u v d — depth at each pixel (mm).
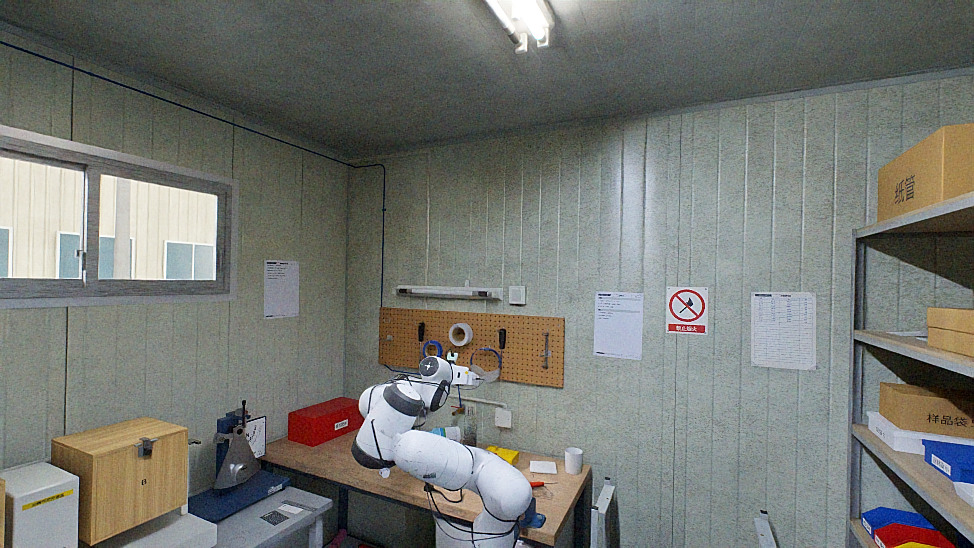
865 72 1502
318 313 2436
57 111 1419
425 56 1458
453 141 2308
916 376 1494
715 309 1764
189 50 1453
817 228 1619
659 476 1849
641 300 1888
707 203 1781
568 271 2032
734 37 1307
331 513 2554
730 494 1733
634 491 1893
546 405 2071
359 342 2580
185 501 1430
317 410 2224
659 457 1850
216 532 1454
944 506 976
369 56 1466
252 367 2072
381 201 2520
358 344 2584
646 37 1317
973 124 1039
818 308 1616
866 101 1561
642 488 1878
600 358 1963
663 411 1846
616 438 1929
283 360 2231
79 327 1480
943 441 1240
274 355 2182
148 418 1518
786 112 1666
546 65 1501
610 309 1945
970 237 1439
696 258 1796
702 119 1792
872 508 1541
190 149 1797
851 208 1576
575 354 2013
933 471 1149
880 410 1450
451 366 1511
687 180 1814
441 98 1796
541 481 1788
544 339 2054
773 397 1674
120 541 1352
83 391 1494
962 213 1100
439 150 2350
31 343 1373
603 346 1956
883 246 1536
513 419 2144
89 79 1493
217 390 1920
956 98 1458
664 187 1853
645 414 1876
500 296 2150
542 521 1466
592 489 1972
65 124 1437
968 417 1235
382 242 2501
